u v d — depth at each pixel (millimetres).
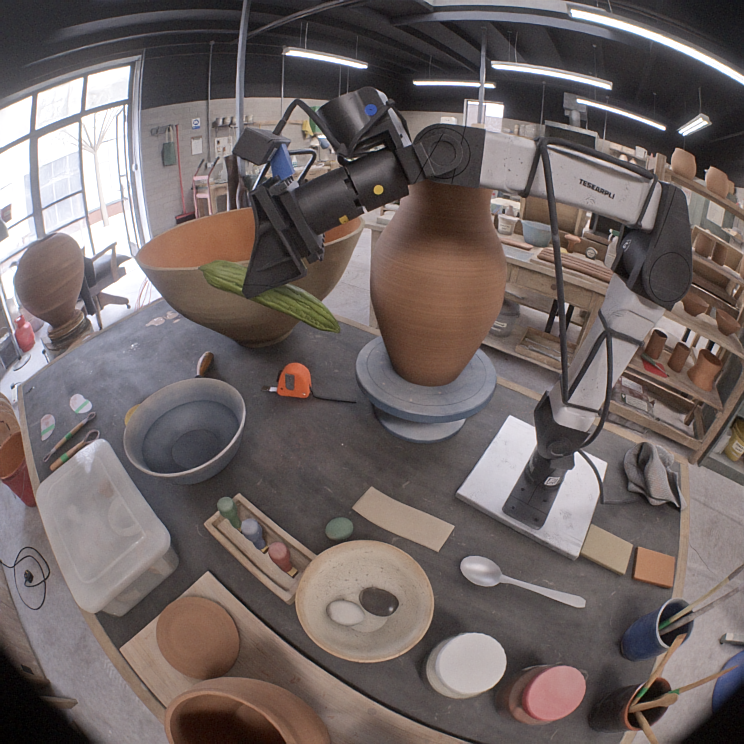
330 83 4356
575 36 2061
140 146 2617
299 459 558
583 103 3846
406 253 416
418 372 531
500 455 559
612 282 335
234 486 503
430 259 405
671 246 238
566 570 400
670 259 245
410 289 427
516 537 451
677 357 1420
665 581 340
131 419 477
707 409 1522
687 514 438
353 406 667
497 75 4650
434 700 266
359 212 323
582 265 1480
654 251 248
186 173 3335
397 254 424
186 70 2479
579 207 277
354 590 378
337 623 337
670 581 337
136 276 3317
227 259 903
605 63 2527
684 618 226
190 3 1289
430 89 5496
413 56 4124
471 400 536
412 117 6067
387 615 343
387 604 349
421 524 470
